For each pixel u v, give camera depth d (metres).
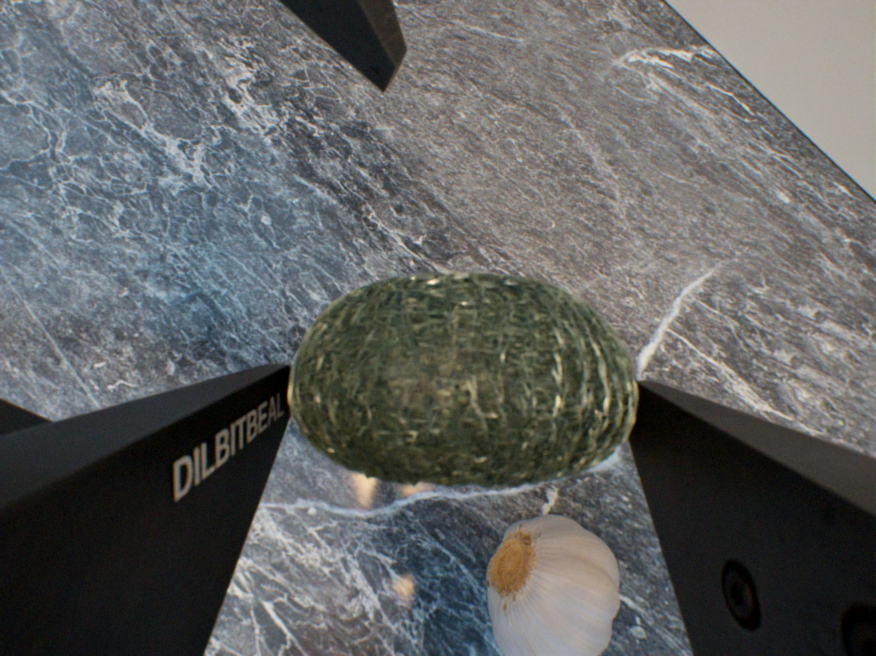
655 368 0.212
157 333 0.224
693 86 0.257
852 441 0.201
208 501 0.073
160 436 0.060
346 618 0.187
